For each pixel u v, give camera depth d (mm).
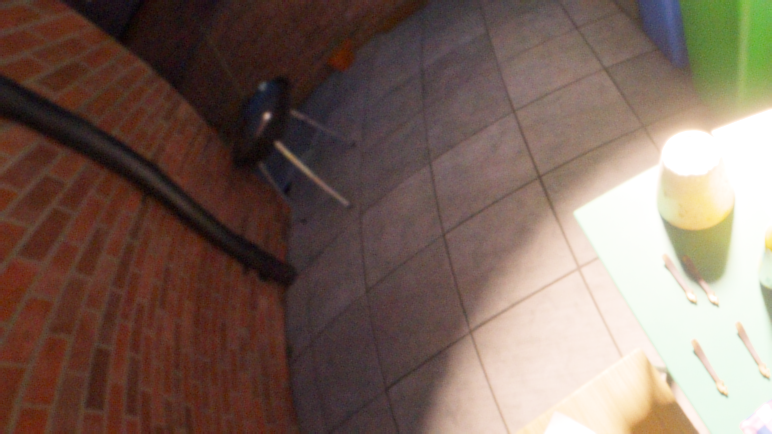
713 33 951
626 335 1199
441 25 1634
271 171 1367
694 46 1118
